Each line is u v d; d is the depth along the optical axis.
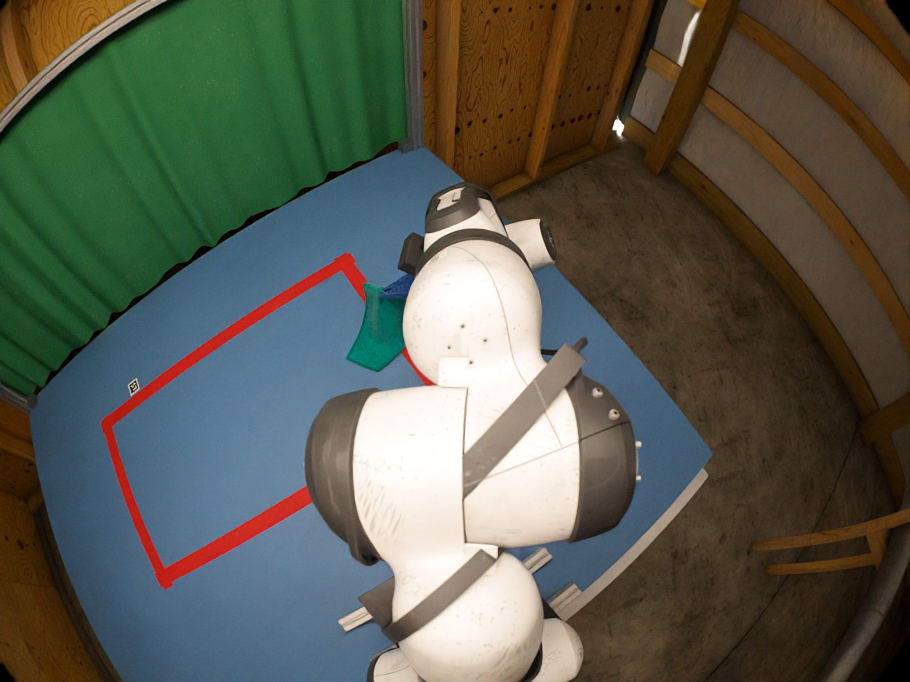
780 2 0.831
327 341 0.947
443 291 0.255
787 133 1.380
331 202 1.142
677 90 1.739
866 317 1.358
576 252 1.966
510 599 0.194
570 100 1.843
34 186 0.495
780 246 1.832
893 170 0.792
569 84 1.725
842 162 1.125
